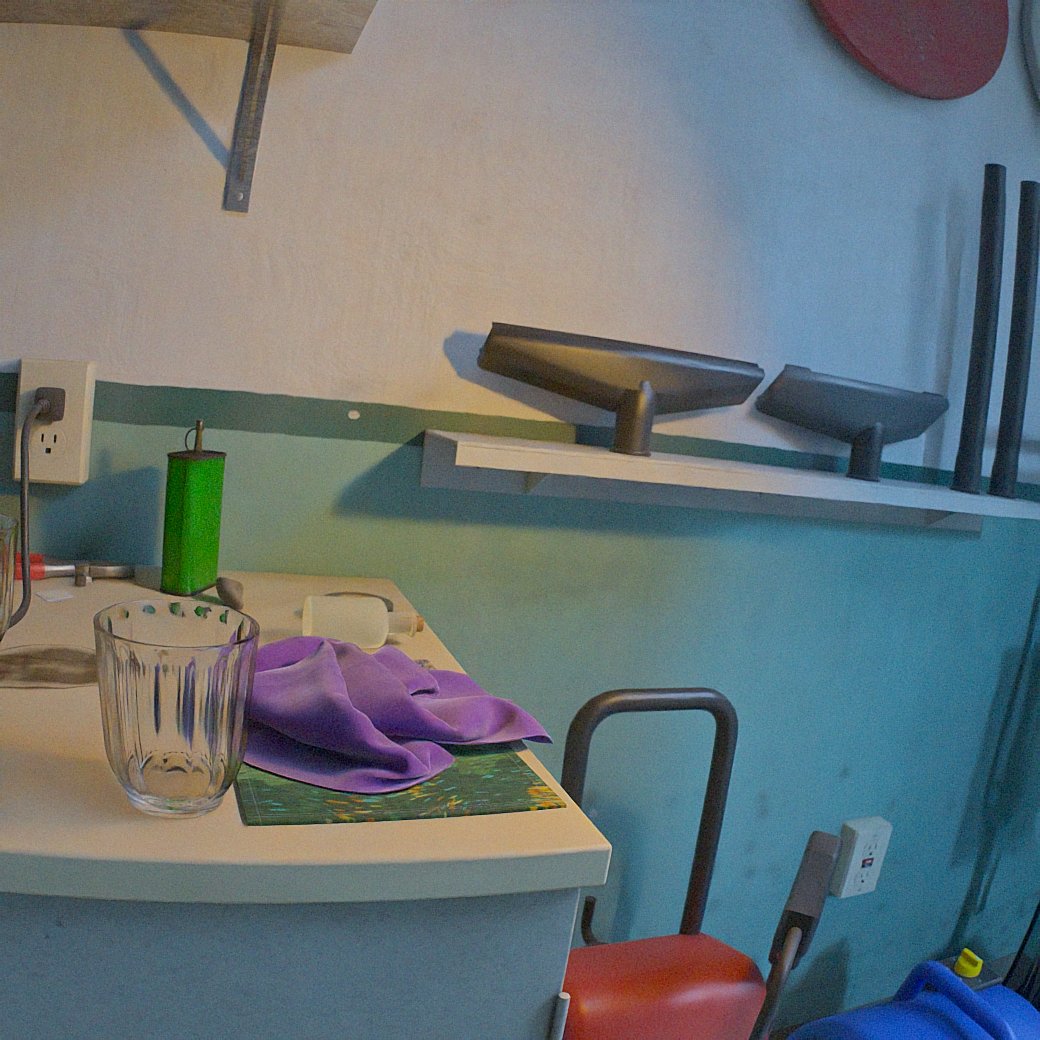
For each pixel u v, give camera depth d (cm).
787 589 112.6
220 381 86.0
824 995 131.4
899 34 101.6
